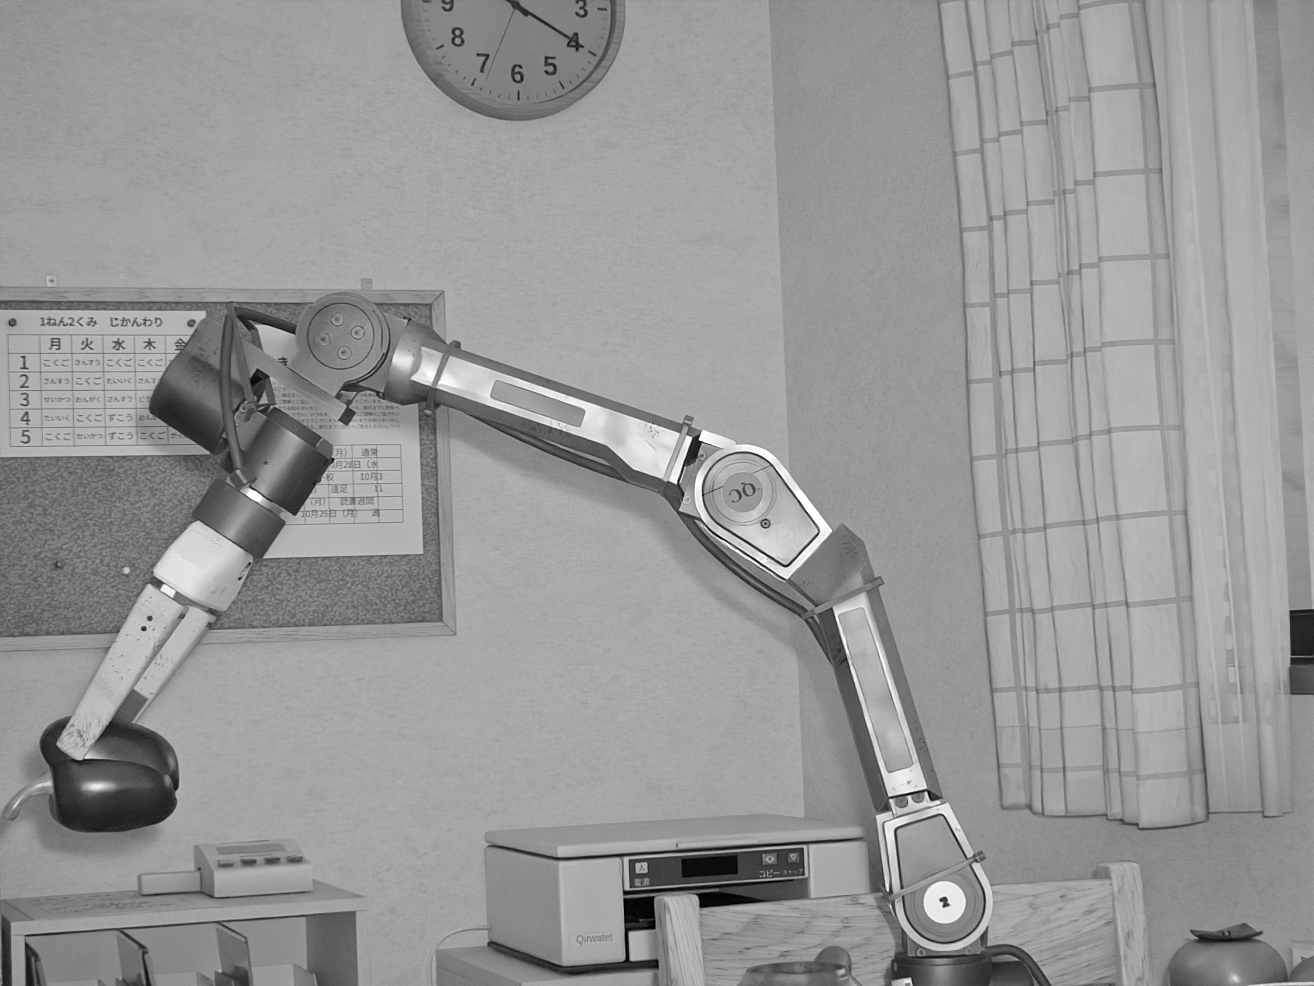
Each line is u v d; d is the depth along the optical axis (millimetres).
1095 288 2518
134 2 3388
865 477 3391
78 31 3361
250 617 3366
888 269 3310
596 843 3094
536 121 3558
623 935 3090
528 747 3490
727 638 3595
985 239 2765
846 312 3441
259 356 1651
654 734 3550
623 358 3575
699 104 3640
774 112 3673
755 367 3638
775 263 3660
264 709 3376
